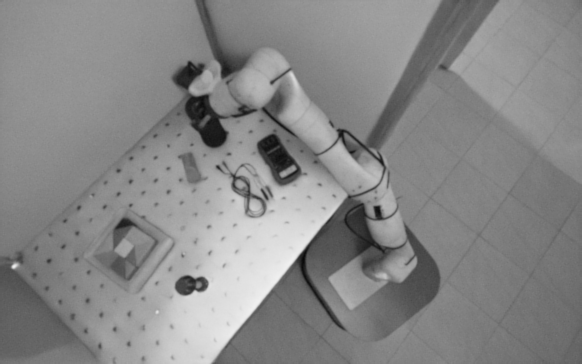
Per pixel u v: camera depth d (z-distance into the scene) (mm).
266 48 531
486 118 1802
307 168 937
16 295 766
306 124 573
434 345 1465
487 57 1920
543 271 1563
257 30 740
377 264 999
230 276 848
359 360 1443
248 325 1481
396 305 1229
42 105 652
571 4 2042
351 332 1200
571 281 1551
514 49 1938
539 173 1710
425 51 476
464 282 1546
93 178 906
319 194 915
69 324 811
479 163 1723
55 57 612
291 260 861
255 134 967
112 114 812
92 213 893
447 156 1733
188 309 824
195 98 804
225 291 837
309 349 1454
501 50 1935
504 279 1551
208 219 891
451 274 1556
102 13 630
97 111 770
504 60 1915
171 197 908
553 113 1815
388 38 504
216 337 816
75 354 743
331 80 696
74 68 656
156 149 950
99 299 828
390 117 624
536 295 1531
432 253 1584
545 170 1715
